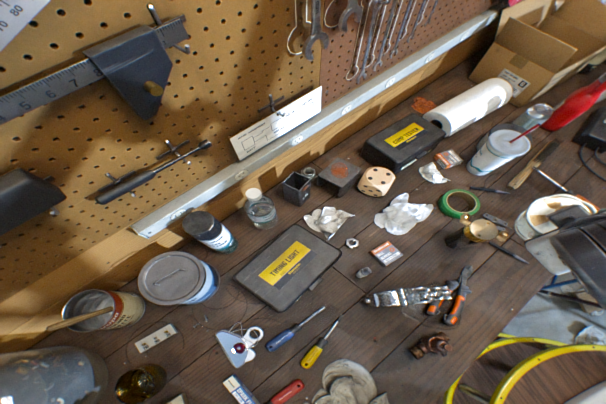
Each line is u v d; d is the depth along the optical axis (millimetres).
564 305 1607
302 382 665
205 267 694
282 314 746
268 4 395
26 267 491
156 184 541
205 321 740
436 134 874
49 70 293
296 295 687
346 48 588
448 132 930
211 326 735
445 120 906
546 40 828
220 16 365
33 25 261
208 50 392
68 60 297
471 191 896
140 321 742
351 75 684
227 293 771
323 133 841
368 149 889
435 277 782
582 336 1531
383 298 676
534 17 979
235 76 459
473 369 914
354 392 639
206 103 464
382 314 742
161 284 650
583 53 1028
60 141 359
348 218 862
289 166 870
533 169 928
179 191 606
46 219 439
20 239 436
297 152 829
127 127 405
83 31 286
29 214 366
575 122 1012
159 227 614
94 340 723
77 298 654
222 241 700
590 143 942
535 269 786
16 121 310
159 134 453
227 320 741
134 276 781
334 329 728
